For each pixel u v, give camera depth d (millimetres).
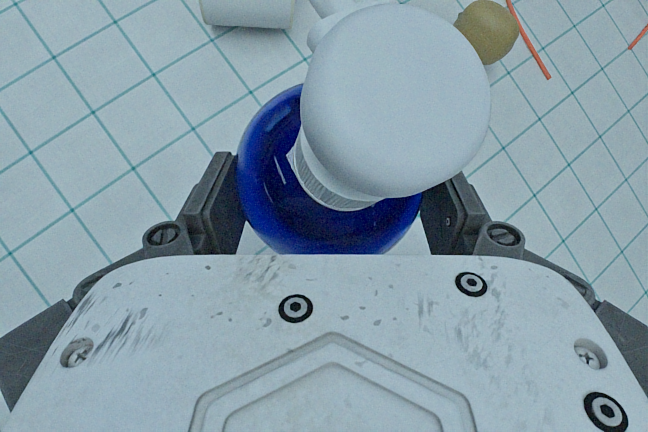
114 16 233
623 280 302
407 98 57
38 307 215
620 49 316
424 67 57
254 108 248
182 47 240
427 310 57
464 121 59
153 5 238
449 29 59
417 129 57
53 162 221
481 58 259
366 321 55
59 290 218
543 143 292
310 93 57
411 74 57
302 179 101
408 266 64
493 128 283
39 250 217
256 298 58
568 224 293
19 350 74
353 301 58
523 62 293
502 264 65
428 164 57
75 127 225
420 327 54
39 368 51
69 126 224
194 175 238
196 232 101
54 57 224
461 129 59
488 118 61
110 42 231
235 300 58
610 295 298
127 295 60
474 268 64
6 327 211
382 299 58
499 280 62
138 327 55
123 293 60
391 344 52
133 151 231
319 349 51
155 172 233
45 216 219
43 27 223
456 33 60
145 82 235
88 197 224
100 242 225
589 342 54
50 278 218
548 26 301
